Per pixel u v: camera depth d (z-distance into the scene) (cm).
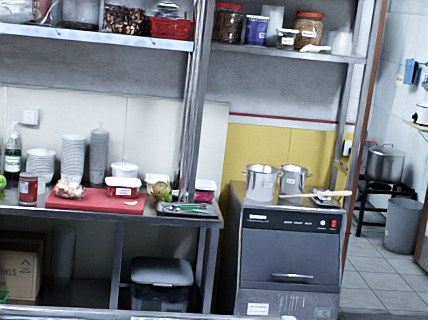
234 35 338.4
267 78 364.3
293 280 331.6
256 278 329.3
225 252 369.3
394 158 553.6
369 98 372.1
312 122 371.7
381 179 558.1
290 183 353.3
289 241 335.6
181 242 380.7
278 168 376.4
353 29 359.3
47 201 318.5
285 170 352.3
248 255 331.2
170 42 322.8
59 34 316.6
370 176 563.4
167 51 355.3
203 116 364.8
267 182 335.6
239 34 341.2
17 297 343.5
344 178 381.8
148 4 348.6
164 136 365.2
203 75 328.2
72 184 326.1
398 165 556.6
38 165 345.2
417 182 560.9
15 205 315.0
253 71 362.6
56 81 353.1
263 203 335.3
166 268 352.8
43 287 360.6
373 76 369.3
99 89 356.4
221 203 377.7
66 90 353.6
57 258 375.4
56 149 360.8
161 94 360.4
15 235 357.6
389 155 552.4
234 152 371.5
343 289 450.8
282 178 355.4
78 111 357.2
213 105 364.0
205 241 382.1
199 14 321.1
